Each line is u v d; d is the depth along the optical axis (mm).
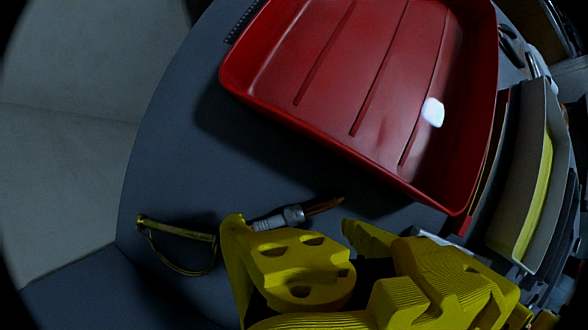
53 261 62
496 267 129
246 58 105
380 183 134
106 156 303
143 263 143
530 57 111
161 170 140
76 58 241
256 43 105
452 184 104
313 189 135
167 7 456
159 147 139
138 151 140
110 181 253
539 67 117
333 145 87
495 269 129
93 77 335
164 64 627
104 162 281
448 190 106
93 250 123
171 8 476
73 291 56
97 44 290
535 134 91
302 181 136
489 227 124
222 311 141
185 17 569
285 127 129
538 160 83
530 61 114
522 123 113
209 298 141
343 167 134
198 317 136
